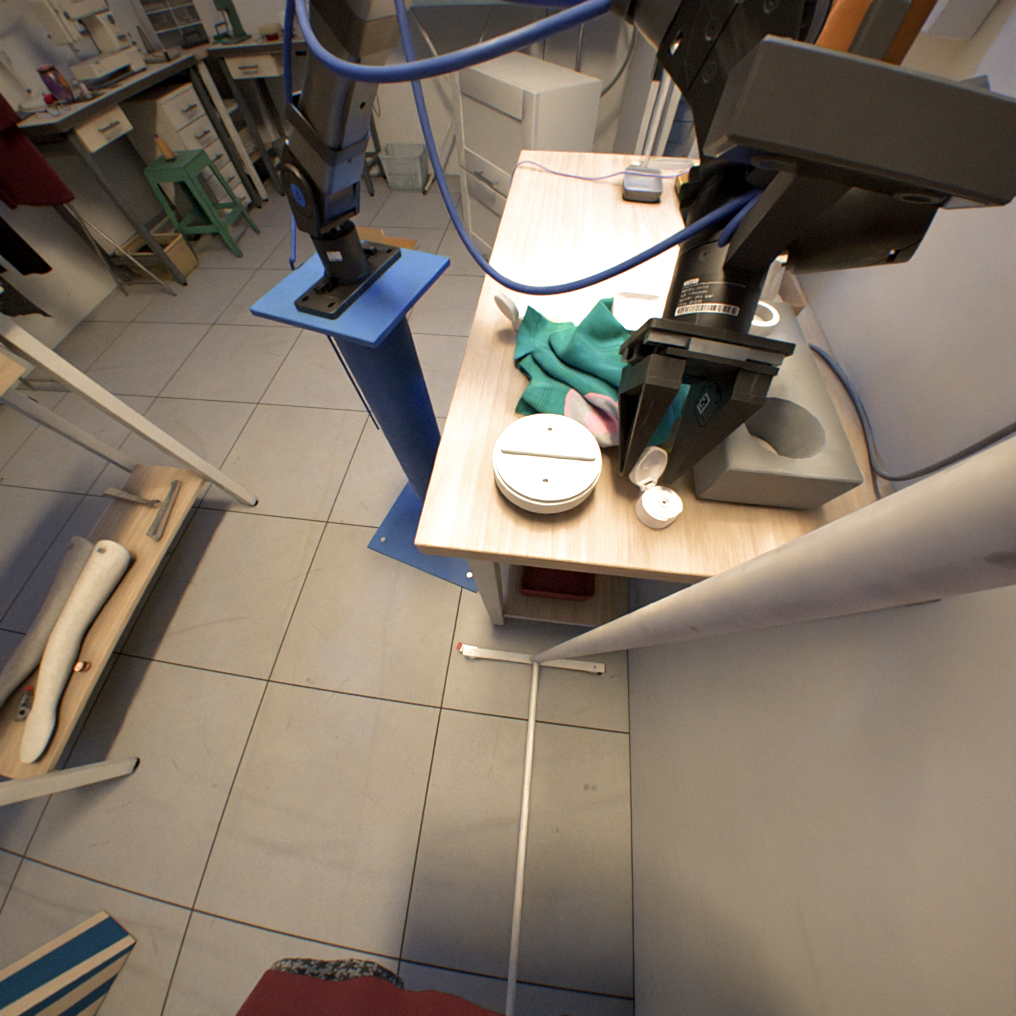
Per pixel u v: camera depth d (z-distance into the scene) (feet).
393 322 1.431
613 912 2.584
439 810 2.880
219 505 4.213
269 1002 0.711
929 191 0.397
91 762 2.985
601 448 1.131
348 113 0.886
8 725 2.493
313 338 5.626
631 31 6.110
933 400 0.977
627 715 3.202
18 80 4.334
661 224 1.800
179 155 5.779
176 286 6.431
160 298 6.261
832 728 1.186
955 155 0.362
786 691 1.414
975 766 0.789
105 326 5.916
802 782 1.276
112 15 4.649
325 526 4.090
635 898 2.577
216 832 2.786
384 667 3.390
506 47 0.500
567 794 2.932
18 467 4.510
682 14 0.470
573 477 0.921
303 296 1.449
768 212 0.520
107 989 2.280
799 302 1.367
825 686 1.236
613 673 3.365
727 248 0.637
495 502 1.042
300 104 0.897
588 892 2.640
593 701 3.256
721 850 1.680
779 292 1.495
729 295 0.656
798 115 0.360
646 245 1.701
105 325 5.929
